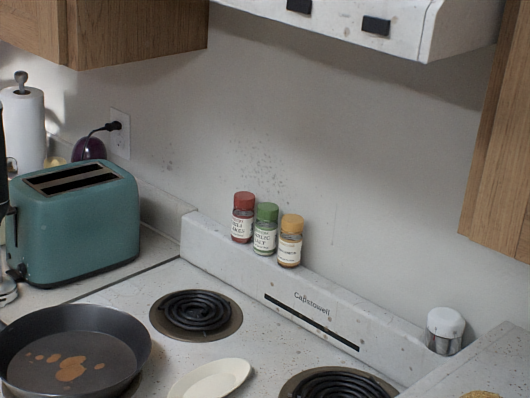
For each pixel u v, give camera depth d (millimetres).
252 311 1652
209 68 1693
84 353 1455
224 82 1674
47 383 1376
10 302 1615
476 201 979
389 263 1503
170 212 1874
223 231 1726
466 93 1308
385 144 1439
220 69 1672
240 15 1596
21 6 1504
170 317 1585
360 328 1504
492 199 941
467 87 1304
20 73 1976
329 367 1501
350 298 1528
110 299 1650
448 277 1422
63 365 1420
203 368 1445
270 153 1637
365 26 859
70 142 2115
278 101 1586
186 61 1736
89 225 1663
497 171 927
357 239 1540
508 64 887
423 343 1419
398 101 1398
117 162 1999
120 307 1627
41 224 1601
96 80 1969
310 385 1434
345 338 1537
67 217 1621
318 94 1513
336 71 1471
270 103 1602
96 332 1513
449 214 1387
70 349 1462
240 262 1685
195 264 1790
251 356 1517
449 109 1336
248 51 1606
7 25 1539
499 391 1061
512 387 1071
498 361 1120
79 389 1368
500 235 946
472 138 1321
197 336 1558
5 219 1683
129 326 1490
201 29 1649
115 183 1693
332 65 1474
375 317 1479
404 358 1452
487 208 948
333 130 1511
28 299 1628
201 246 1759
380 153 1452
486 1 876
